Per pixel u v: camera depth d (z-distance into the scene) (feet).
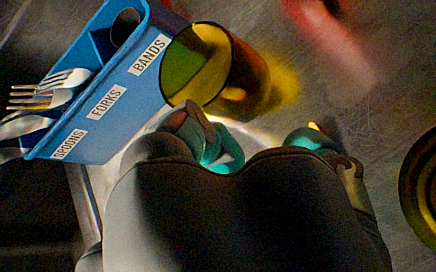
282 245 0.298
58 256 2.436
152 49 1.089
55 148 1.239
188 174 0.331
